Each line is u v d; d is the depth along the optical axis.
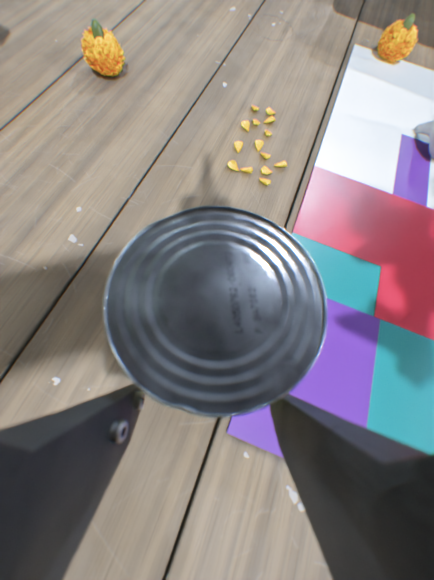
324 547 0.062
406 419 0.170
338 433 0.059
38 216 0.202
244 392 0.072
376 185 0.250
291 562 0.140
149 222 0.211
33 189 0.210
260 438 0.157
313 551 0.142
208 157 0.245
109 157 0.232
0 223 0.196
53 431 0.052
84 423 0.059
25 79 0.257
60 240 0.196
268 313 0.081
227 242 0.091
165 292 0.082
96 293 0.184
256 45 0.325
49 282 0.183
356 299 0.200
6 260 0.186
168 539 0.138
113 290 0.082
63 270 0.187
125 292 0.082
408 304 0.204
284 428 0.085
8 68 0.260
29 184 0.212
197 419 0.160
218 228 0.094
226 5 0.353
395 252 0.222
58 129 0.238
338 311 0.195
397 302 0.203
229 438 0.158
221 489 0.148
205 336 0.077
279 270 0.088
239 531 0.142
